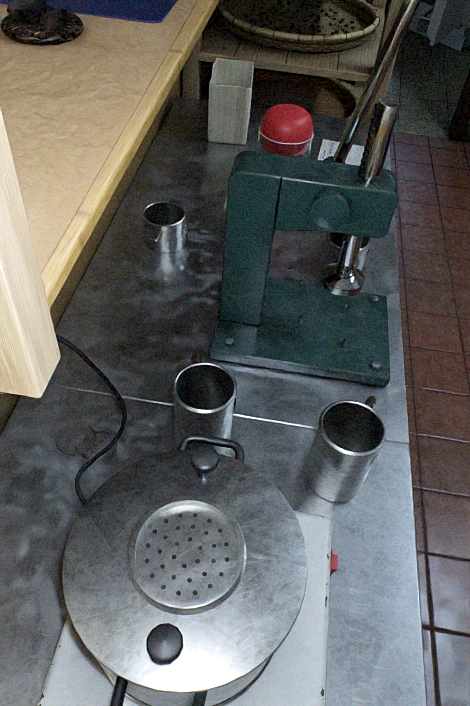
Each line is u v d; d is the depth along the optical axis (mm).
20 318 230
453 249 2545
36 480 751
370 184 739
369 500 764
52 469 764
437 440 1837
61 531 707
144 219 1055
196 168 1307
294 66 1503
